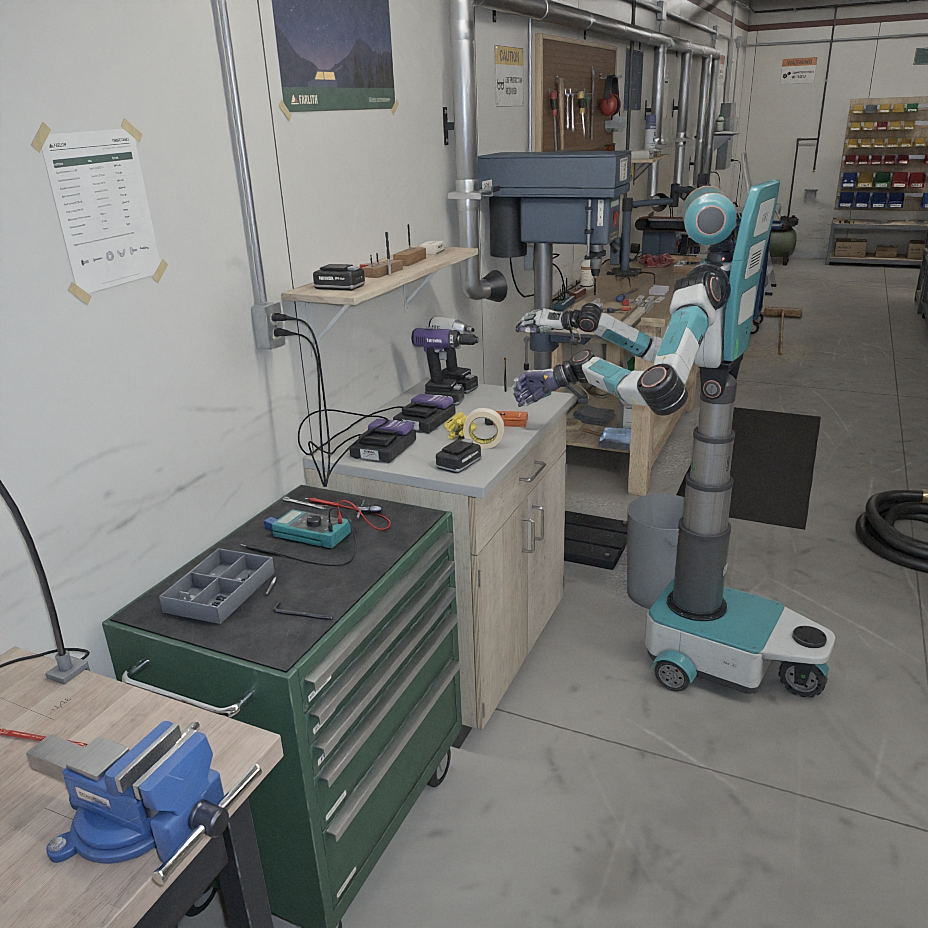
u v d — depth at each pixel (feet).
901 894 6.322
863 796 7.216
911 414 15.696
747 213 6.674
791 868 6.569
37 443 4.779
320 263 7.131
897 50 27.411
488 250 10.486
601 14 13.383
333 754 5.324
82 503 5.140
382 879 6.609
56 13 4.501
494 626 7.570
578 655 9.203
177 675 5.137
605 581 10.605
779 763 7.607
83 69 4.706
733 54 26.803
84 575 5.236
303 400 7.190
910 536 11.399
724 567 8.402
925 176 28.411
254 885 4.281
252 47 5.963
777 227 20.195
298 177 6.676
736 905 6.286
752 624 8.428
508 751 7.871
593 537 11.362
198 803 3.288
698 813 7.108
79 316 4.921
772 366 18.795
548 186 9.397
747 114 30.037
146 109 5.161
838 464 13.697
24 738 4.078
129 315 5.271
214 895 6.472
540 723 8.212
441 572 6.401
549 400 8.462
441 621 6.673
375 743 5.867
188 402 5.879
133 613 5.328
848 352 19.599
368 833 5.973
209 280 5.898
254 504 6.758
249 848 4.189
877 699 8.362
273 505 6.729
